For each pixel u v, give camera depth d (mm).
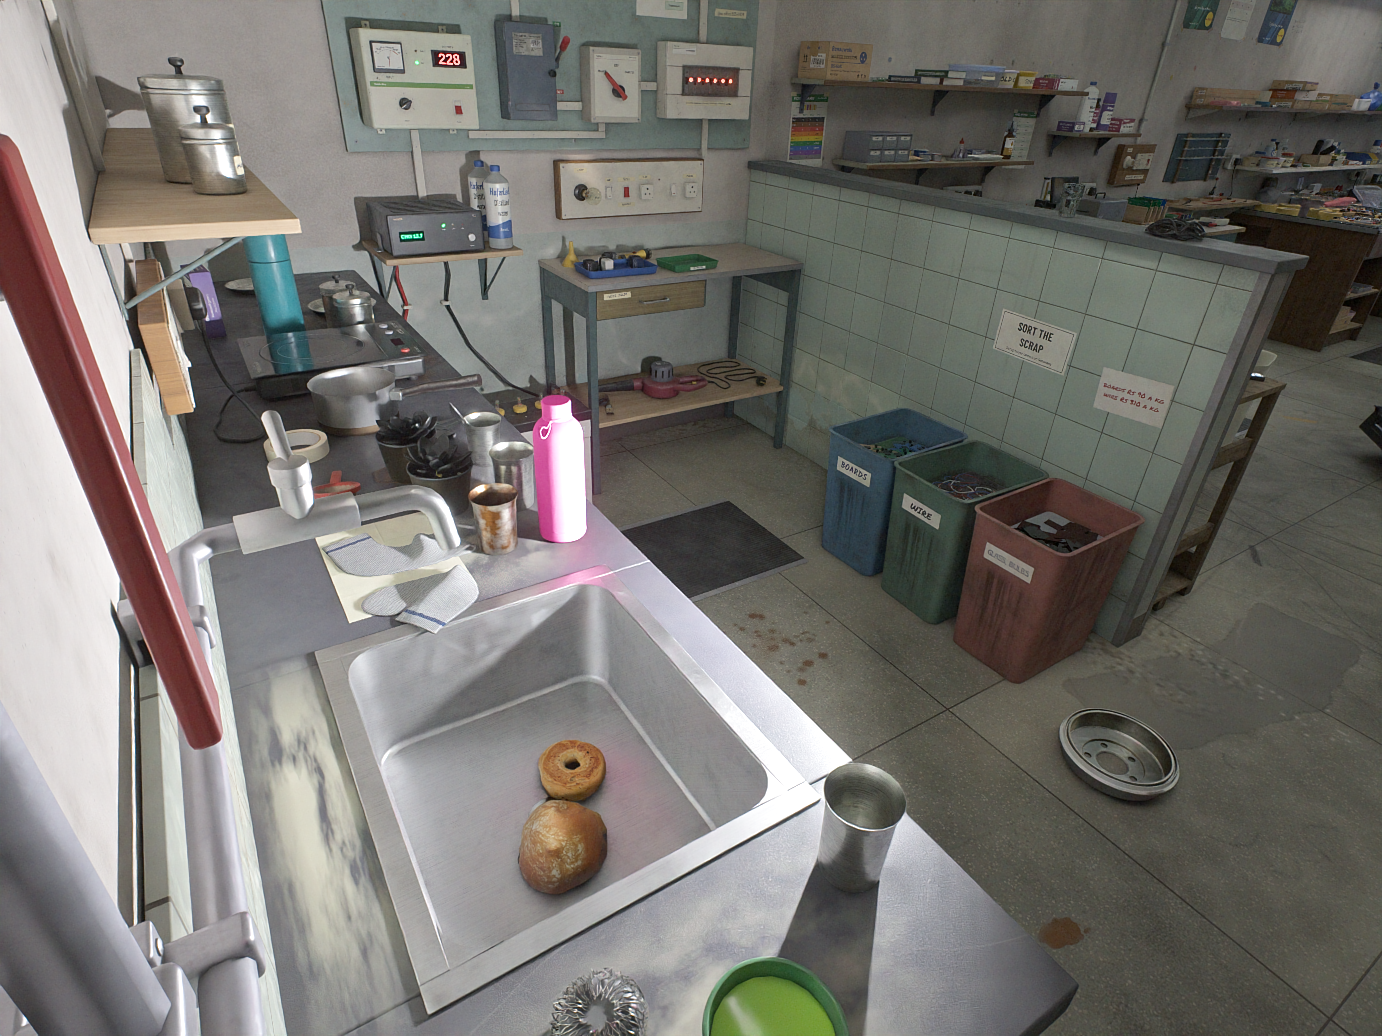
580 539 1173
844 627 2361
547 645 1084
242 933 307
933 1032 586
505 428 1516
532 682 1096
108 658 412
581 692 1114
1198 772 1916
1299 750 1995
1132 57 4226
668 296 2796
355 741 806
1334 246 4955
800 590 2519
